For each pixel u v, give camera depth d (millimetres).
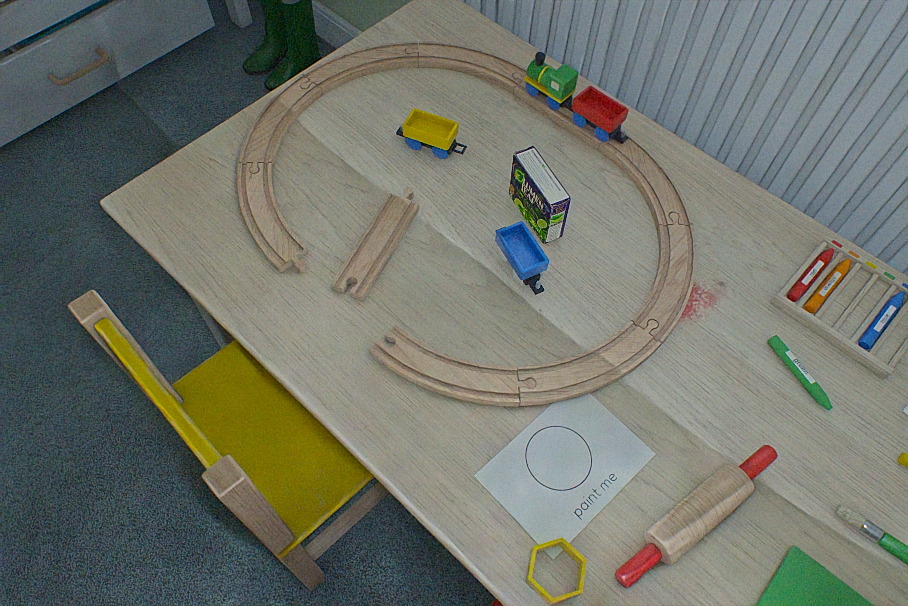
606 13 931
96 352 1263
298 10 1492
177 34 1596
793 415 720
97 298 719
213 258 806
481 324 768
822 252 810
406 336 746
